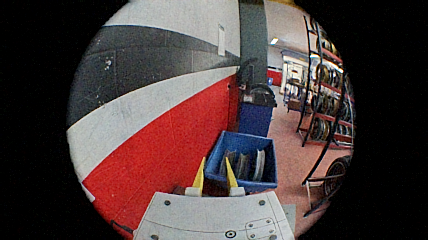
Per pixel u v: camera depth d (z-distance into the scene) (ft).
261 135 5.553
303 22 5.606
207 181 3.844
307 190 3.436
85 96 0.405
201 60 2.020
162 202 0.283
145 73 0.942
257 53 6.825
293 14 5.100
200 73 2.092
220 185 3.901
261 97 5.641
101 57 0.441
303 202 2.959
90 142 0.479
